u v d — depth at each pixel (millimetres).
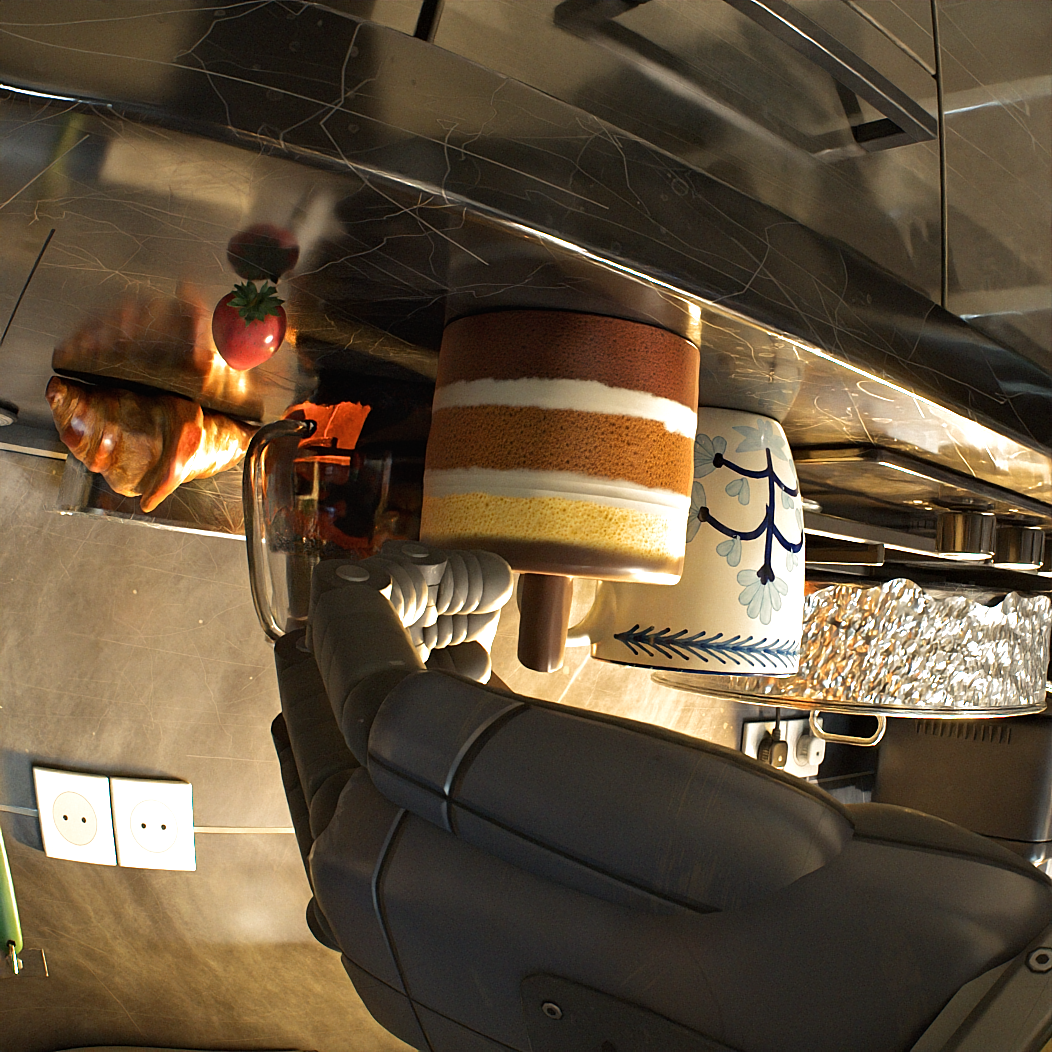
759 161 339
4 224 192
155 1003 663
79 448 424
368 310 293
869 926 98
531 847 112
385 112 191
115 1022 619
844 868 104
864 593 784
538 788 113
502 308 284
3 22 118
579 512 277
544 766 114
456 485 284
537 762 114
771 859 105
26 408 527
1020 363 417
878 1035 92
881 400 364
